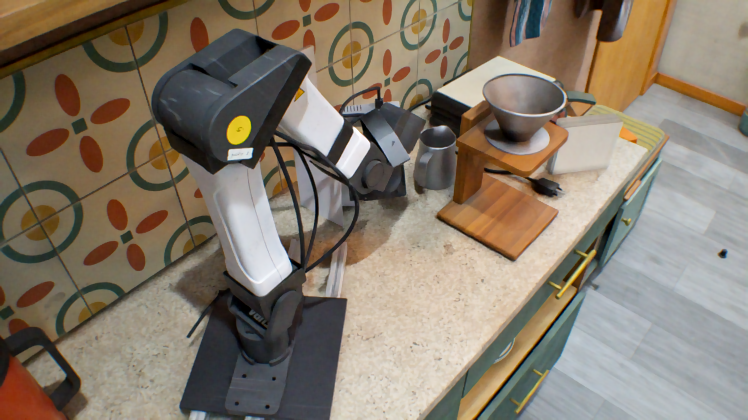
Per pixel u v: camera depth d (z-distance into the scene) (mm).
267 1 804
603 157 1038
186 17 716
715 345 1738
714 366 1679
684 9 2713
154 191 806
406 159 718
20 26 356
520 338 1315
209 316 819
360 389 725
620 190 1141
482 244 917
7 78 575
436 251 908
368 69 1056
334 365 723
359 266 888
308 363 726
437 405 801
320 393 693
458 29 1230
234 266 616
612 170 1055
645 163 1786
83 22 623
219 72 501
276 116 497
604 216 1129
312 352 739
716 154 2523
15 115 600
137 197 788
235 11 770
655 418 1562
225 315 788
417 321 805
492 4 1311
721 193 2311
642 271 1997
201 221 907
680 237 2120
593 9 1731
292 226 960
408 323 803
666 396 1613
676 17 2765
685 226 2165
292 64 484
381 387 726
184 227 884
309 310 792
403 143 740
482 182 1013
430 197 1008
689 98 2907
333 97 1018
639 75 2742
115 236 788
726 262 2011
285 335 709
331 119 597
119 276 825
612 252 1999
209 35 756
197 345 781
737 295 1889
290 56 479
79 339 788
